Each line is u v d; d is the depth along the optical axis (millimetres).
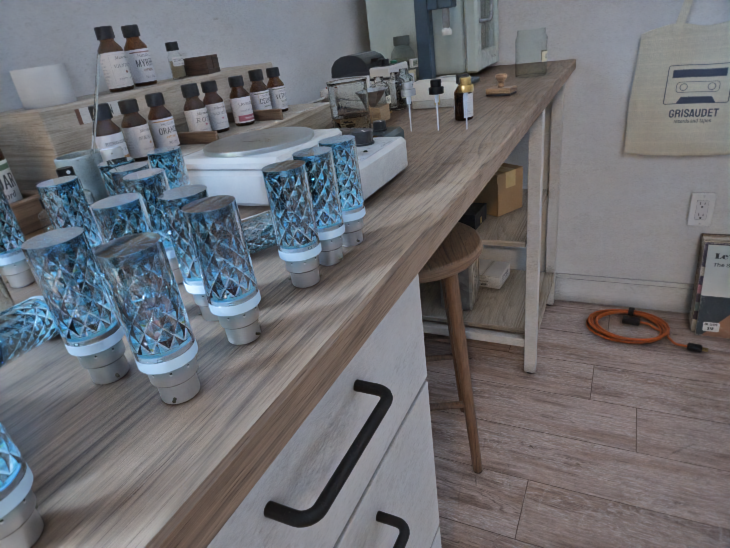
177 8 966
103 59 729
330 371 324
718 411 1400
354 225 443
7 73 710
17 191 625
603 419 1429
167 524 212
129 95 733
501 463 1337
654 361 1622
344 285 388
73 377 321
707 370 1553
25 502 203
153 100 698
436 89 795
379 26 1531
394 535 543
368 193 553
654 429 1373
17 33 717
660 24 1498
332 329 334
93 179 572
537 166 1336
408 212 517
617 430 1386
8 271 455
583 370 1628
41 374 329
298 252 371
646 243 1799
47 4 750
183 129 829
